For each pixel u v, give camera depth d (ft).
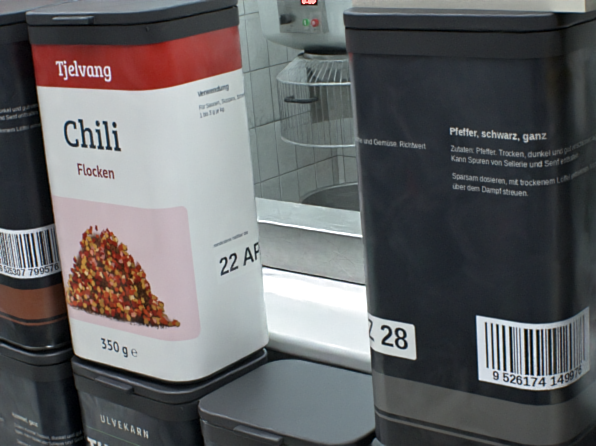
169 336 2.063
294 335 2.297
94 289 2.149
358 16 1.605
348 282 2.566
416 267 1.659
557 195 1.524
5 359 2.374
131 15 1.913
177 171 1.991
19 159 2.195
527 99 1.489
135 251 2.053
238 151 2.096
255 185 14.897
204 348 2.084
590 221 1.590
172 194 1.996
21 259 2.247
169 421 2.103
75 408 2.350
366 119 1.646
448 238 1.614
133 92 1.956
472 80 1.526
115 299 2.120
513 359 1.599
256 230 2.162
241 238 2.127
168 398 2.085
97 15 1.956
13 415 2.415
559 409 1.603
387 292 1.702
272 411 1.973
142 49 1.929
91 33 1.977
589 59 1.539
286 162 15.275
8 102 2.165
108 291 2.126
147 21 1.914
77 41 2.004
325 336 2.278
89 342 2.200
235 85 2.072
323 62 12.579
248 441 1.949
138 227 2.032
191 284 2.045
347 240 2.527
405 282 1.678
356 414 1.935
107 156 2.034
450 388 1.678
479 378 1.642
